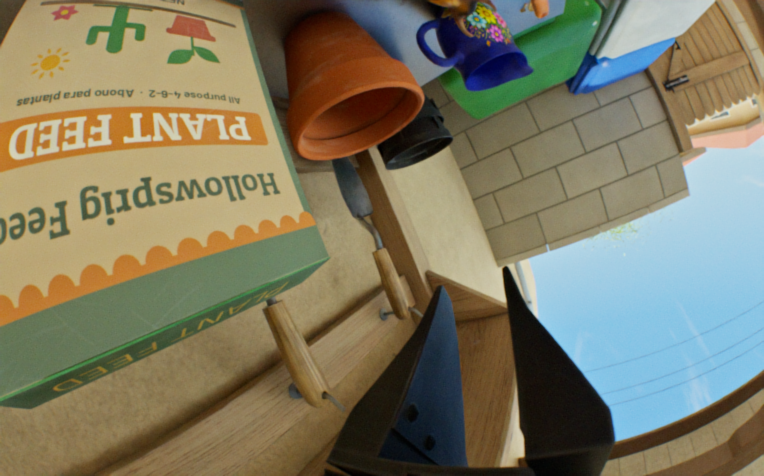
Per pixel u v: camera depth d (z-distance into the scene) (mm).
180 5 106
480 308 486
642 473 429
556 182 1207
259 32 211
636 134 885
